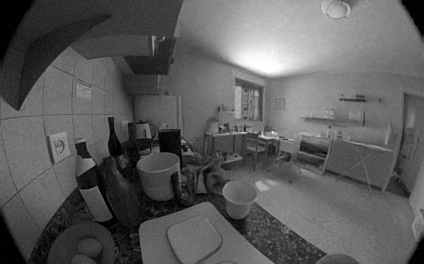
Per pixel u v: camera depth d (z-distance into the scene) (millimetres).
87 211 157
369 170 936
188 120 2133
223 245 162
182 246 147
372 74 686
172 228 185
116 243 121
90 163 143
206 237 172
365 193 802
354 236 366
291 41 1128
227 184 278
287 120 2810
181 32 1146
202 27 1080
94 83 322
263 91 3056
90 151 316
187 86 1987
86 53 185
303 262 97
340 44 713
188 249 142
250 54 1754
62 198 109
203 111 2252
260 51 1600
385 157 626
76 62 164
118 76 602
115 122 621
